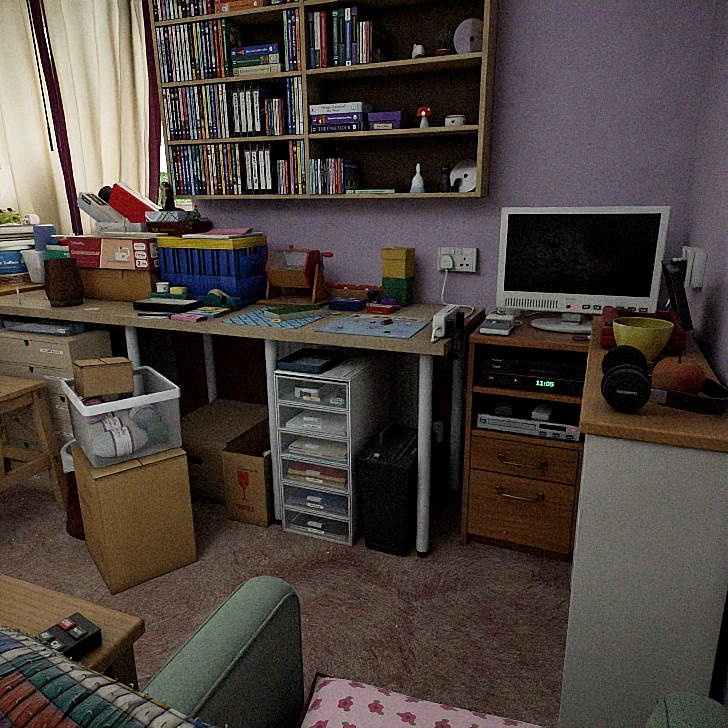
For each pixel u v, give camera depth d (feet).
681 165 5.945
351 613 5.278
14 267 8.529
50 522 6.830
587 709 3.015
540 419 5.687
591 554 2.784
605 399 2.702
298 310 6.343
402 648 4.869
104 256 7.331
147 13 7.305
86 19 7.859
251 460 6.466
